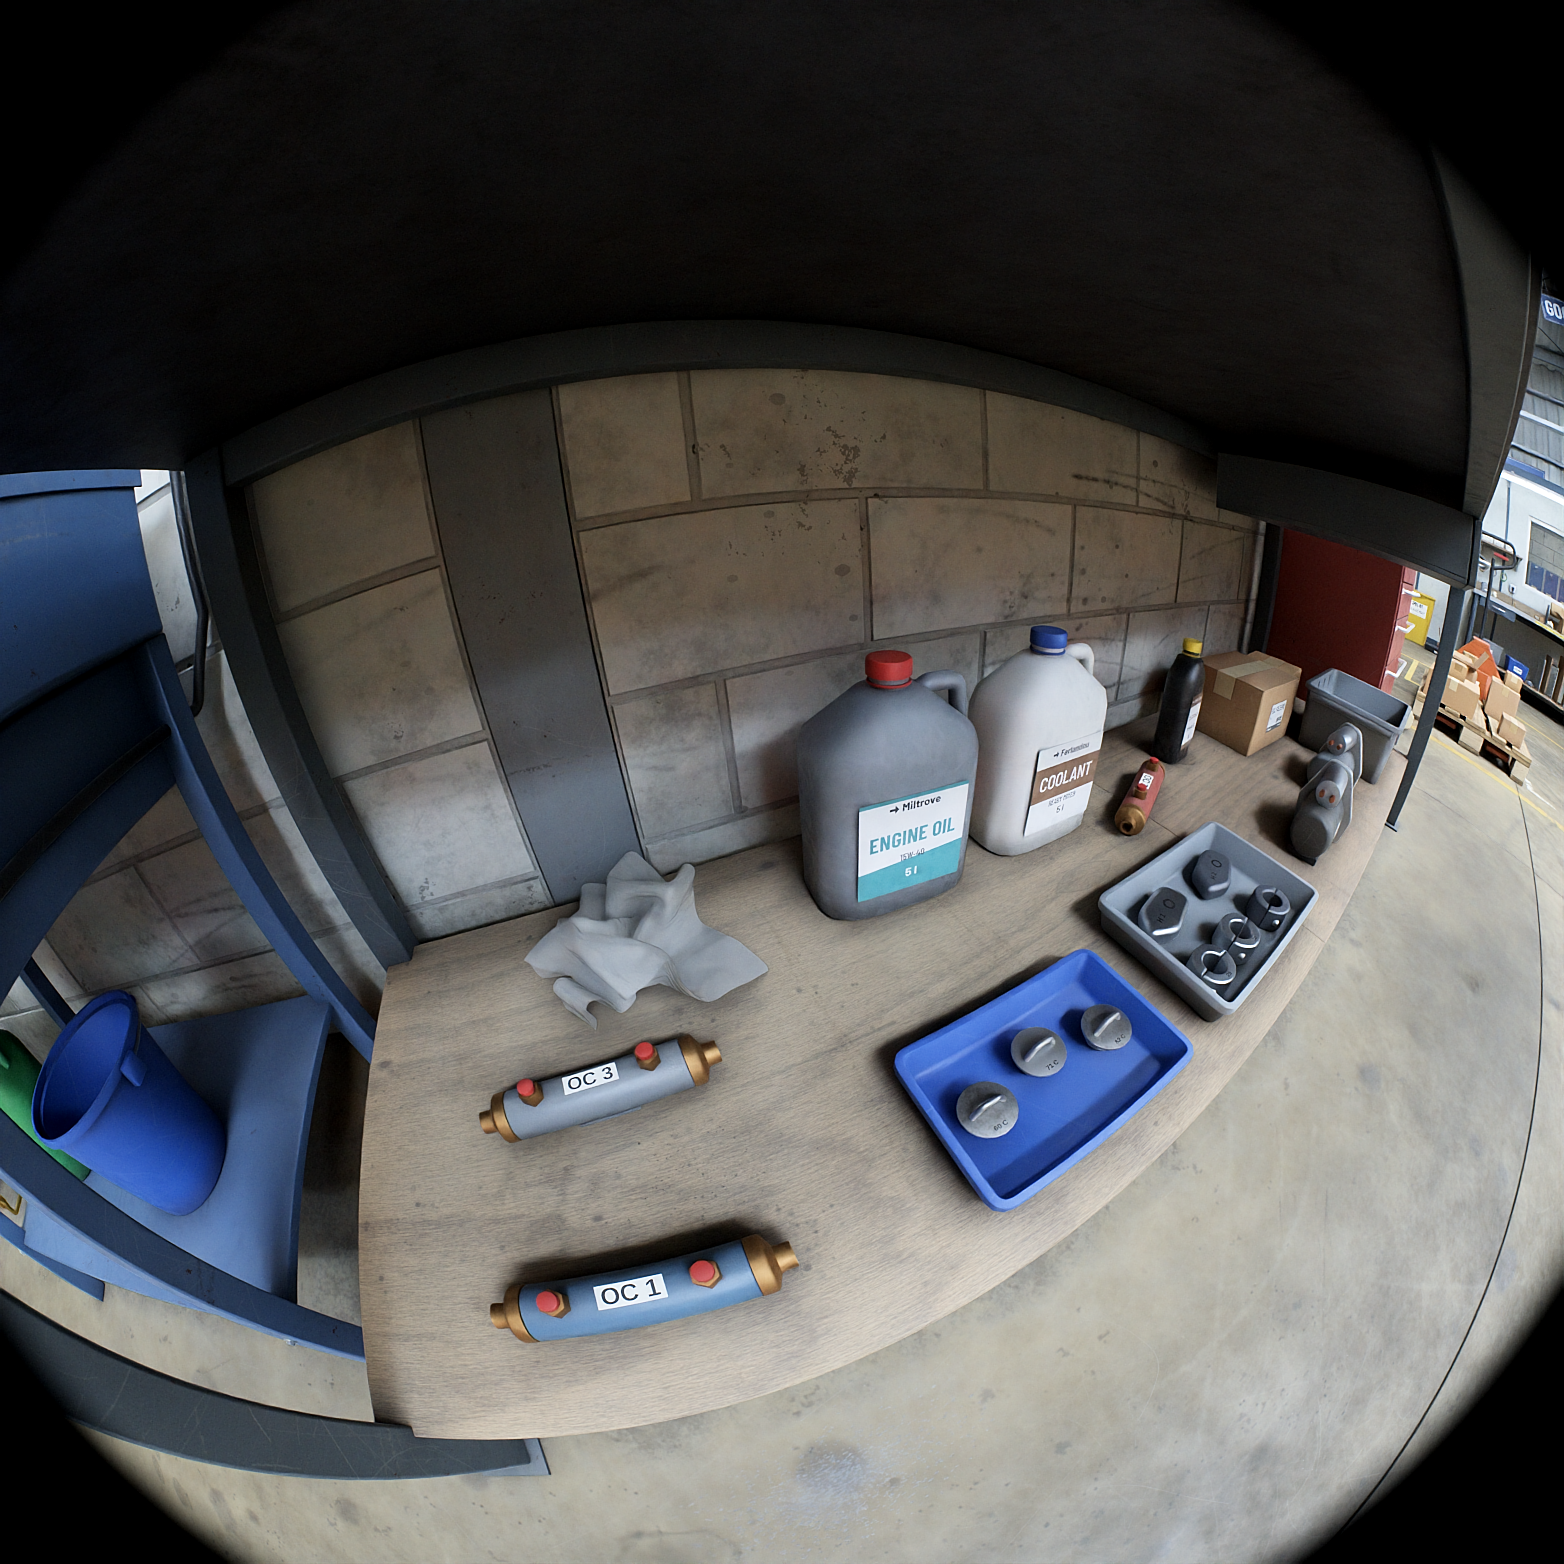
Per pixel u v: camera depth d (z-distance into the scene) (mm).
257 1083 406
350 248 123
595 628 596
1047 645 583
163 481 274
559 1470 195
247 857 433
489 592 528
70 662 170
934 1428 238
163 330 79
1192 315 244
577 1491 176
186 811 446
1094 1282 334
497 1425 159
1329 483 479
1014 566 771
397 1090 423
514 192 135
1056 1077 396
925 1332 337
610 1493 180
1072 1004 461
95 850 211
